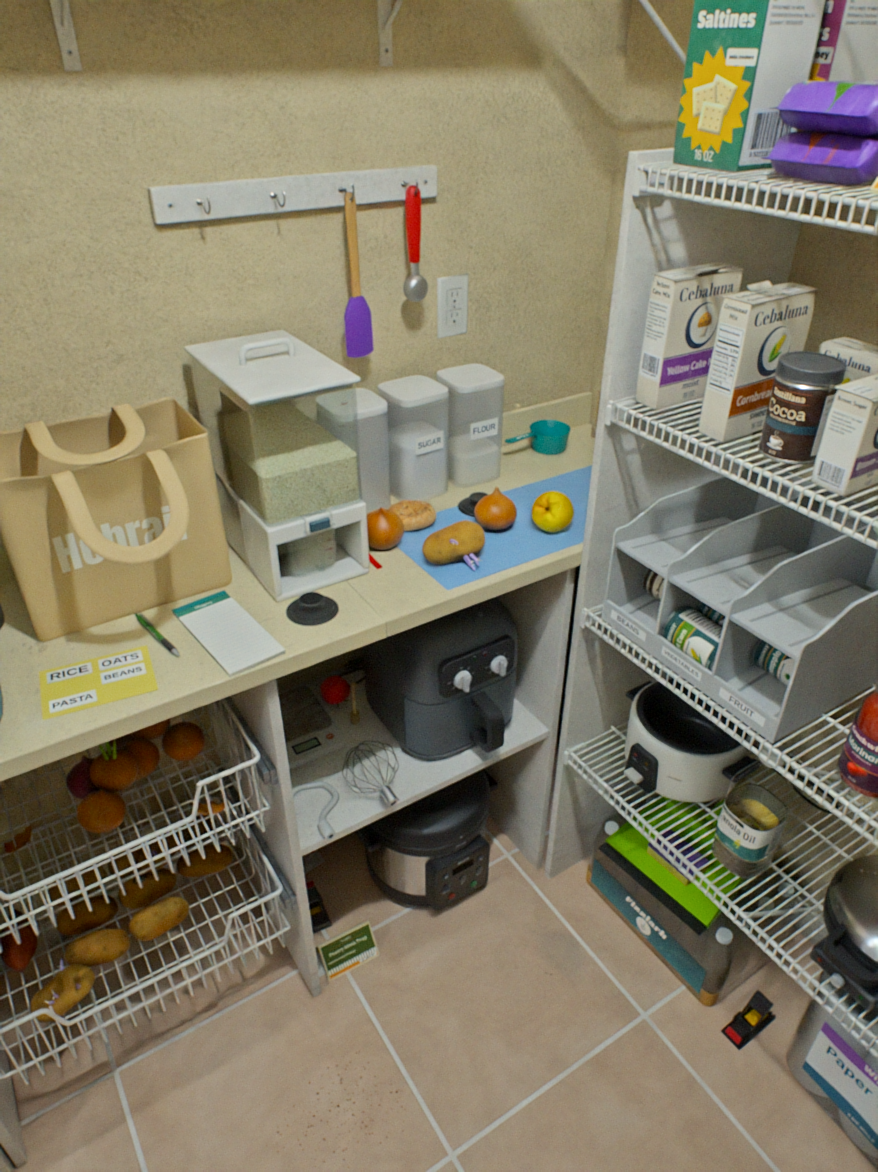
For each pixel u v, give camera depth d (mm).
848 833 1525
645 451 1390
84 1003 1702
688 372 1239
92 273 1224
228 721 1457
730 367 1090
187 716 1720
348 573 1366
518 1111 1532
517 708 1777
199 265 1301
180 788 1805
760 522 1371
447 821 1749
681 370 1229
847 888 1313
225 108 1215
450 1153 1476
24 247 1161
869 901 1286
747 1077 1583
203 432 1231
